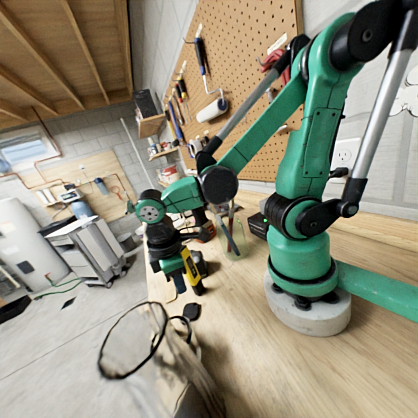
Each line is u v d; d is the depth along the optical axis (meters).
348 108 0.356
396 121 0.304
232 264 0.479
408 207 0.338
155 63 1.277
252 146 0.223
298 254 0.237
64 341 1.498
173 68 1.034
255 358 0.265
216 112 0.678
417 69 0.260
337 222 0.466
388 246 0.374
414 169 0.308
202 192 0.207
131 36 1.565
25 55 1.585
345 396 0.204
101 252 1.905
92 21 1.478
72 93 2.146
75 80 2.185
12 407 1.126
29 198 2.681
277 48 0.414
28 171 2.601
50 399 1.098
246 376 0.249
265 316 0.319
